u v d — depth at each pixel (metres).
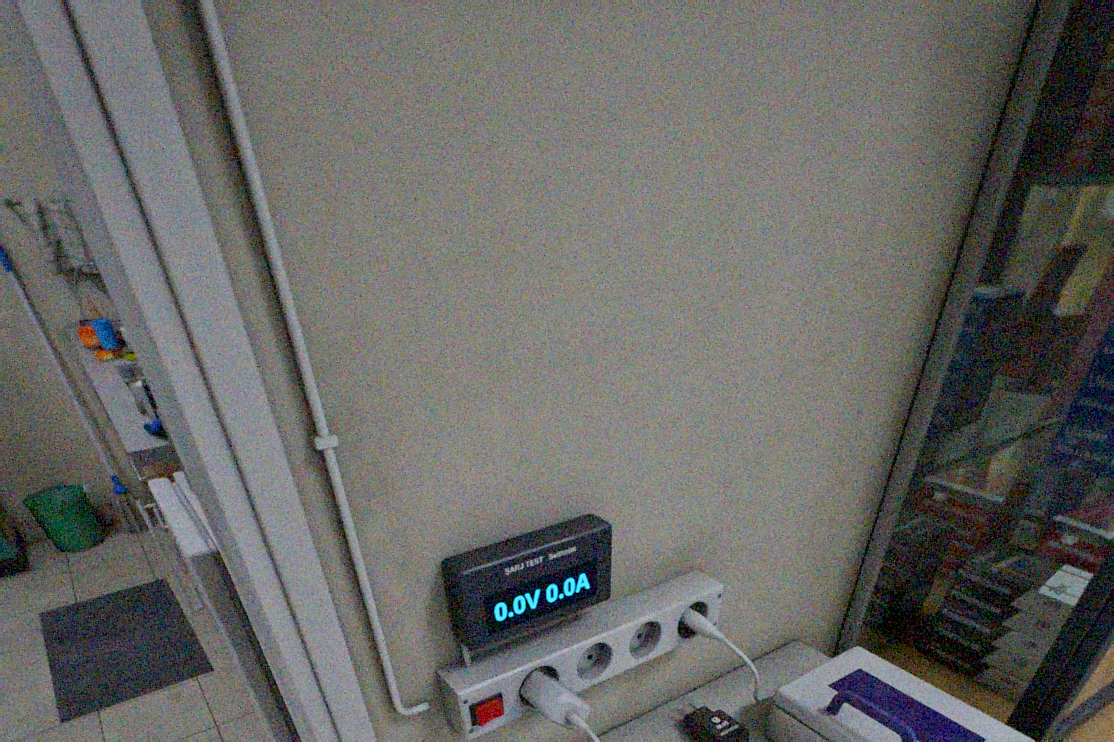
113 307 3.020
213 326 0.313
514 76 0.335
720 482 0.591
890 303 0.587
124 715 2.249
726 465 0.583
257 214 0.301
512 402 0.433
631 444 0.509
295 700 0.493
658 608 0.585
